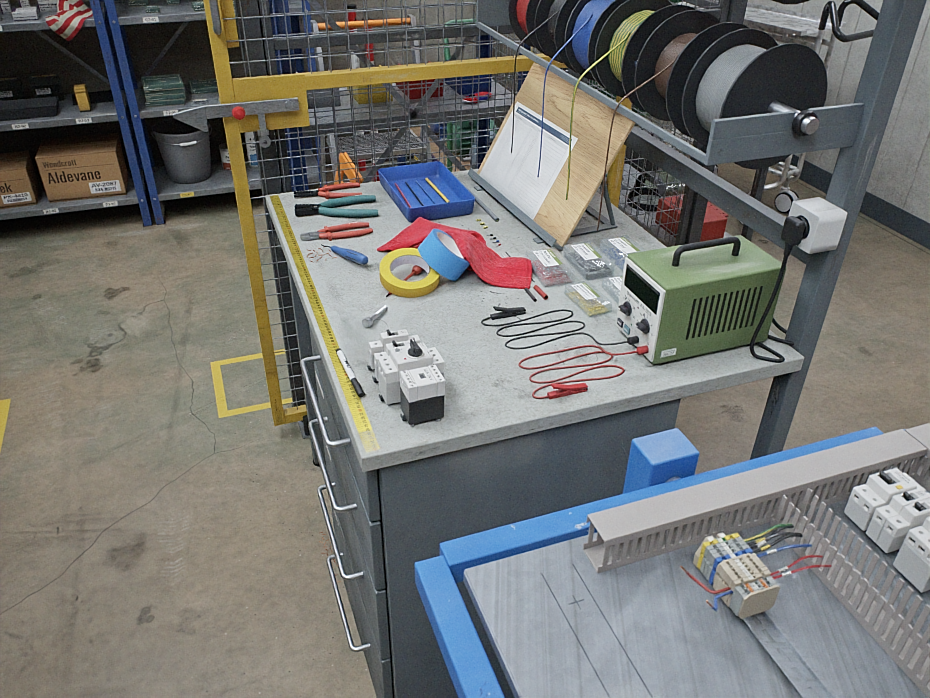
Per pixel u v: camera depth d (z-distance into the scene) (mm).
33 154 3882
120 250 3574
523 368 1330
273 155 2077
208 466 2393
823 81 1181
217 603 1977
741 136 1108
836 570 908
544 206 1766
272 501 2274
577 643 862
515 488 1308
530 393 1274
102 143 3677
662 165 1691
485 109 2315
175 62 3879
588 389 1285
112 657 1847
